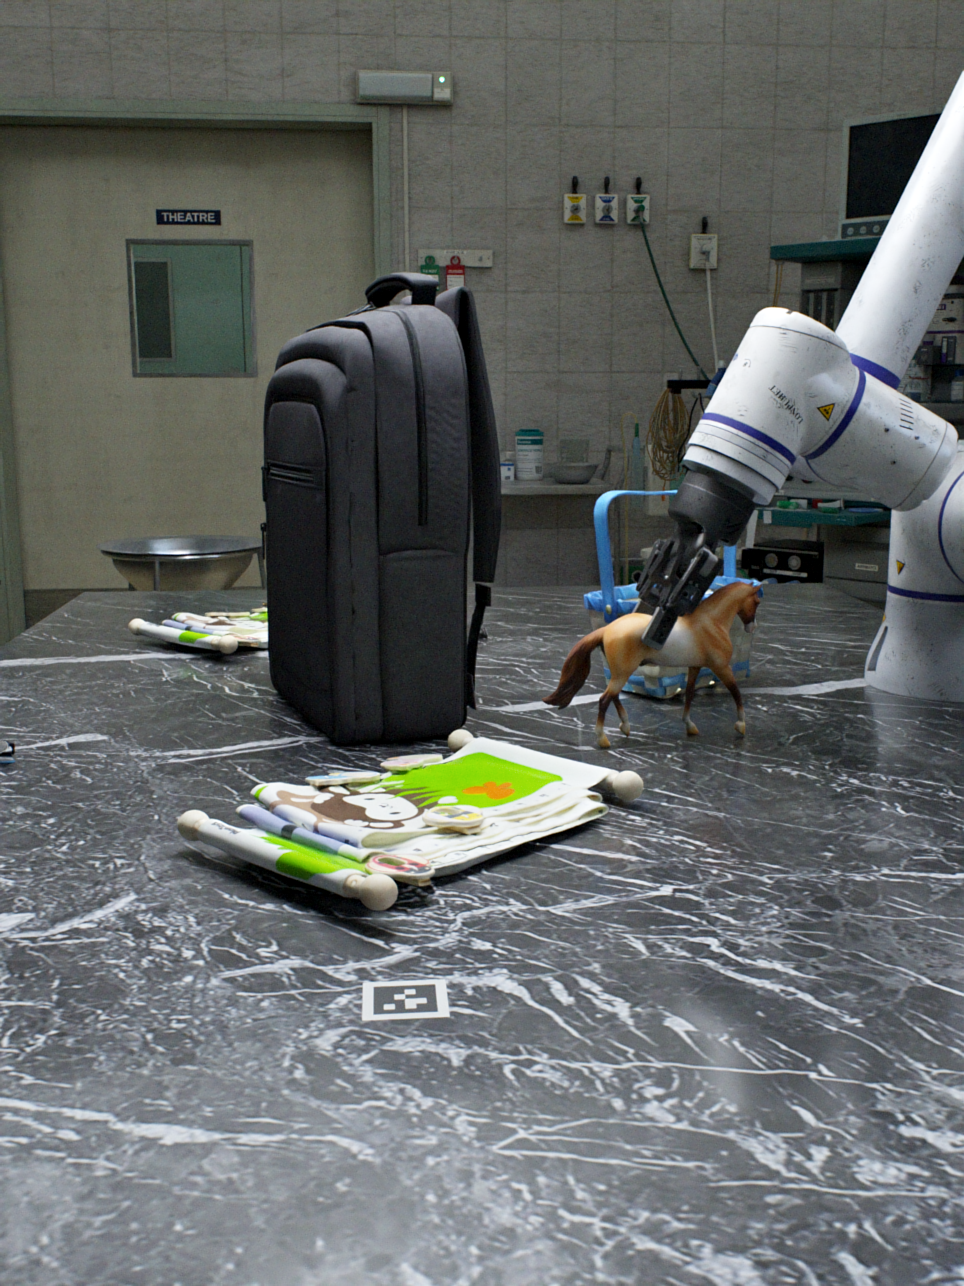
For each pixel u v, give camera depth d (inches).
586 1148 24.37
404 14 191.79
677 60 196.24
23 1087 26.49
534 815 41.96
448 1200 22.81
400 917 35.01
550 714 56.84
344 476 49.39
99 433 205.16
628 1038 28.50
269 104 192.03
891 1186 23.22
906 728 54.53
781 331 49.81
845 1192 23.04
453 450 50.22
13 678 63.83
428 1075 26.96
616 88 196.24
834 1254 21.39
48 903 35.95
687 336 203.91
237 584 211.35
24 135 196.29
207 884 37.34
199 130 198.26
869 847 40.38
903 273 55.18
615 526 189.29
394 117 194.30
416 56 192.99
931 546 58.11
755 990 30.78
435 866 37.24
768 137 199.44
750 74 197.52
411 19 192.00
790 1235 21.87
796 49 197.42
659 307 202.73
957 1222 22.22
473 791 44.73
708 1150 24.31
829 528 154.62
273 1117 25.41
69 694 60.50
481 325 200.92
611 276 201.29
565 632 75.95
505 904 35.90
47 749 51.28
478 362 52.61
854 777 47.65
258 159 199.74
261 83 191.86
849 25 197.43
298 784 46.77
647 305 202.52
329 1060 27.56
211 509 208.80
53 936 33.79
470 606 85.00
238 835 38.04
